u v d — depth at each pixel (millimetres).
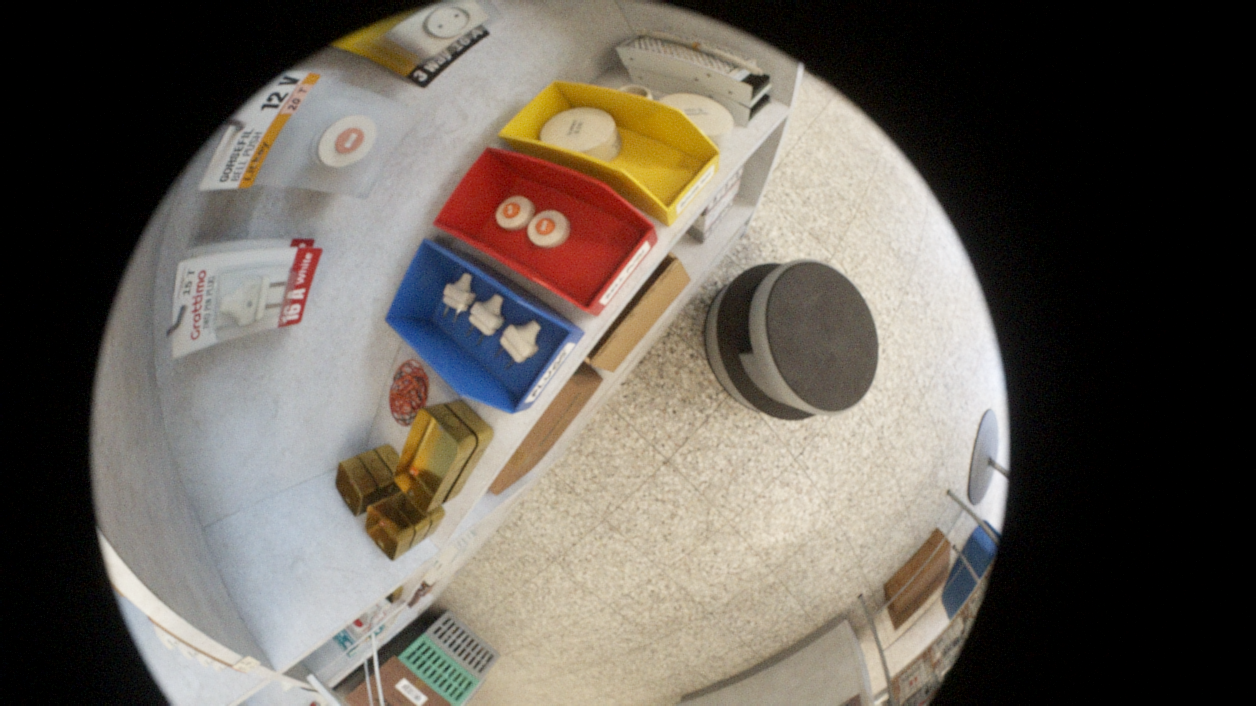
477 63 90
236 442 226
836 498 651
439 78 93
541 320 305
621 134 195
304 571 305
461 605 1559
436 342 323
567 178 194
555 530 1122
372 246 237
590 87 127
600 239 254
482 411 372
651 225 200
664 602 1016
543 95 149
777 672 739
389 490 435
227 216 67
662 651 1085
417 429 350
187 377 119
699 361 766
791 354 340
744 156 154
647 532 972
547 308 274
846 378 301
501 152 188
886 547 547
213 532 216
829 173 308
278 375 244
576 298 284
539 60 109
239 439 229
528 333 299
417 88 93
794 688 583
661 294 466
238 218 80
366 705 866
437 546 492
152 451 62
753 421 740
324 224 167
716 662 986
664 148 186
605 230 249
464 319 343
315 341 266
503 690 1791
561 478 1050
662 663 1105
